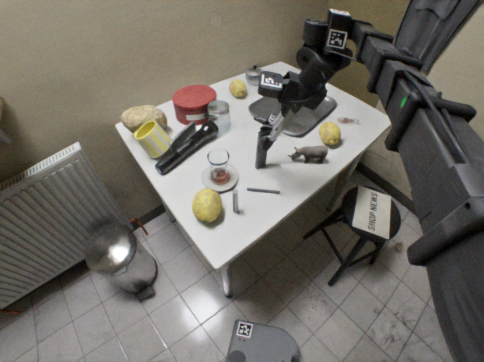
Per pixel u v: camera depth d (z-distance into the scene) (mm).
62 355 888
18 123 619
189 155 751
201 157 745
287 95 438
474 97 860
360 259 1080
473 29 773
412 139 146
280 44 1197
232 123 863
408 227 1362
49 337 933
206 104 804
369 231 875
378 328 980
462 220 82
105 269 850
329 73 376
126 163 1043
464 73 849
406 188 1402
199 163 728
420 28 866
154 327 1014
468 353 75
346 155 753
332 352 927
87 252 888
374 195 995
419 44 921
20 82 561
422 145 133
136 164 1087
